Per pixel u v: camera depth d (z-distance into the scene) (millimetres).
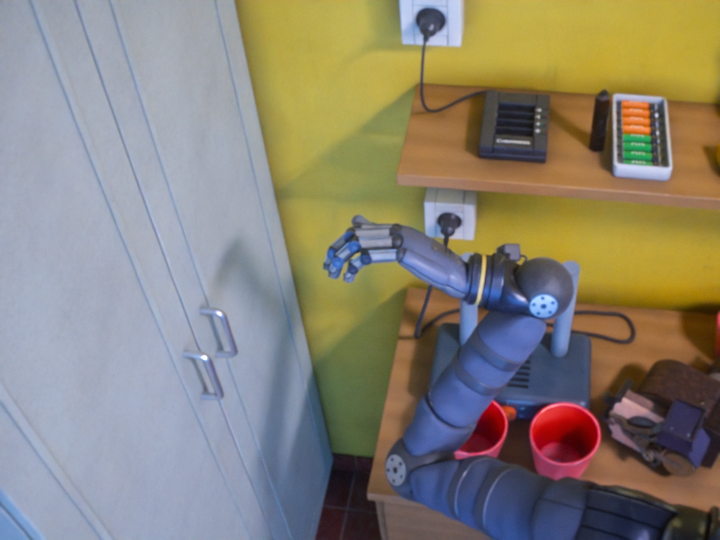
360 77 1307
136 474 1022
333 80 1320
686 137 1181
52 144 779
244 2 1237
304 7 1228
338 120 1378
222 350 1272
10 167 715
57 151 789
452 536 1456
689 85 1212
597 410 1440
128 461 998
